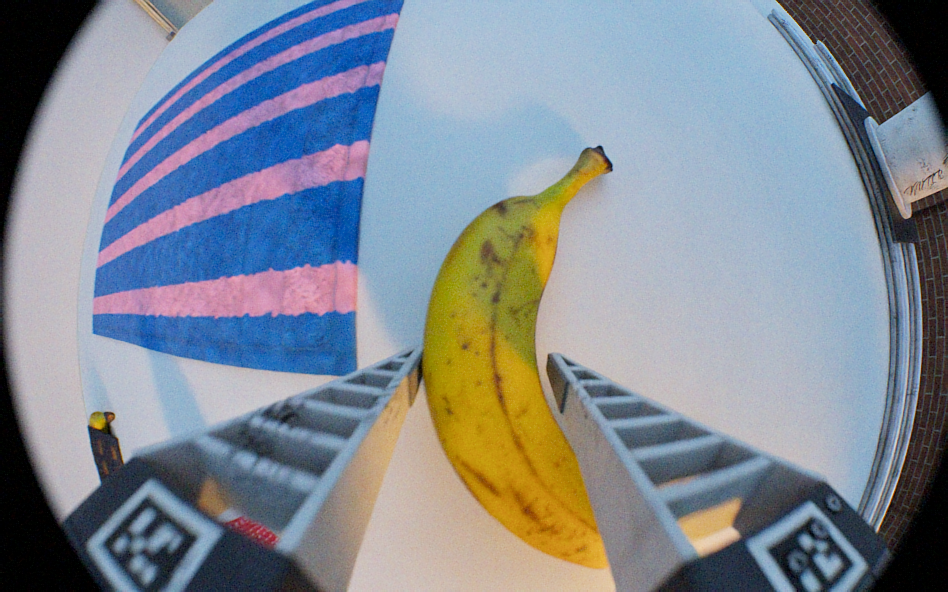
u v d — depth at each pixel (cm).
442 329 8.3
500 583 10.1
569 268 11.6
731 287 11.1
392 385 6.9
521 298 8.7
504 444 7.5
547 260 9.4
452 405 7.8
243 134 13.2
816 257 10.9
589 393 7.6
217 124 13.7
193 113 14.5
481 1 13.9
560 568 10.1
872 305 9.9
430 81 13.1
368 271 12.1
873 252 10.3
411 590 10.2
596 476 5.0
